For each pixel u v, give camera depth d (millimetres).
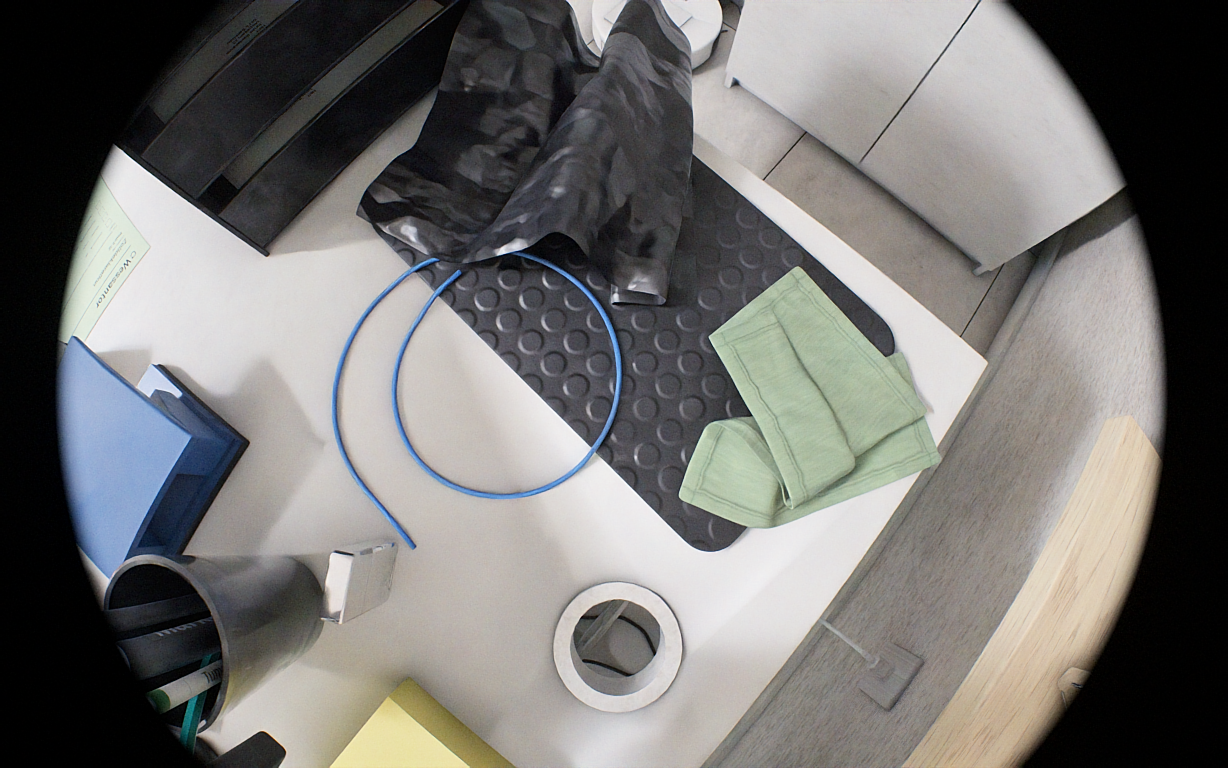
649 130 294
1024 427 776
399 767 233
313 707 265
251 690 200
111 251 320
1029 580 240
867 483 293
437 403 301
